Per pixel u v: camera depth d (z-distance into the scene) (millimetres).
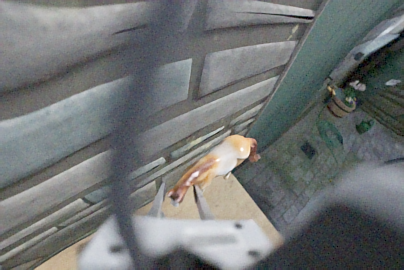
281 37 304
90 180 282
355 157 1976
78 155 224
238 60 278
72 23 102
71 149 199
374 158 2027
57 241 387
